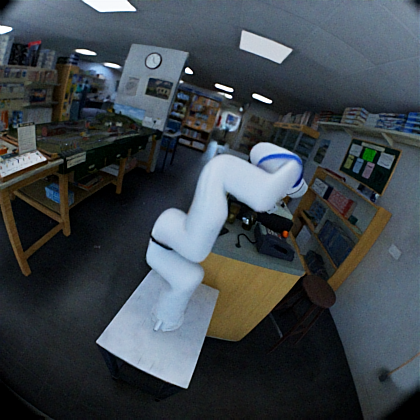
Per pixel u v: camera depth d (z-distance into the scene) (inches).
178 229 17.23
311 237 96.54
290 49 59.01
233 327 41.57
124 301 48.74
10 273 34.16
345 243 68.74
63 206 54.28
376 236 58.92
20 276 35.90
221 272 33.67
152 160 142.18
